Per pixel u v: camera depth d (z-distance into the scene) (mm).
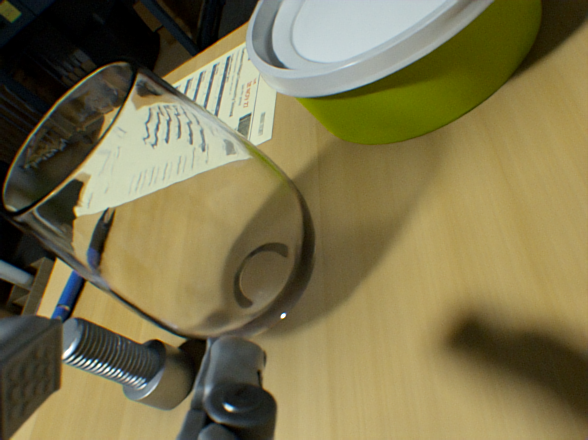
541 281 170
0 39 2215
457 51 202
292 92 231
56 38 3025
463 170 214
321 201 256
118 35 2330
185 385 235
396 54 193
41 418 294
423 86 212
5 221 2937
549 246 175
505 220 190
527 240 181
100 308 322
